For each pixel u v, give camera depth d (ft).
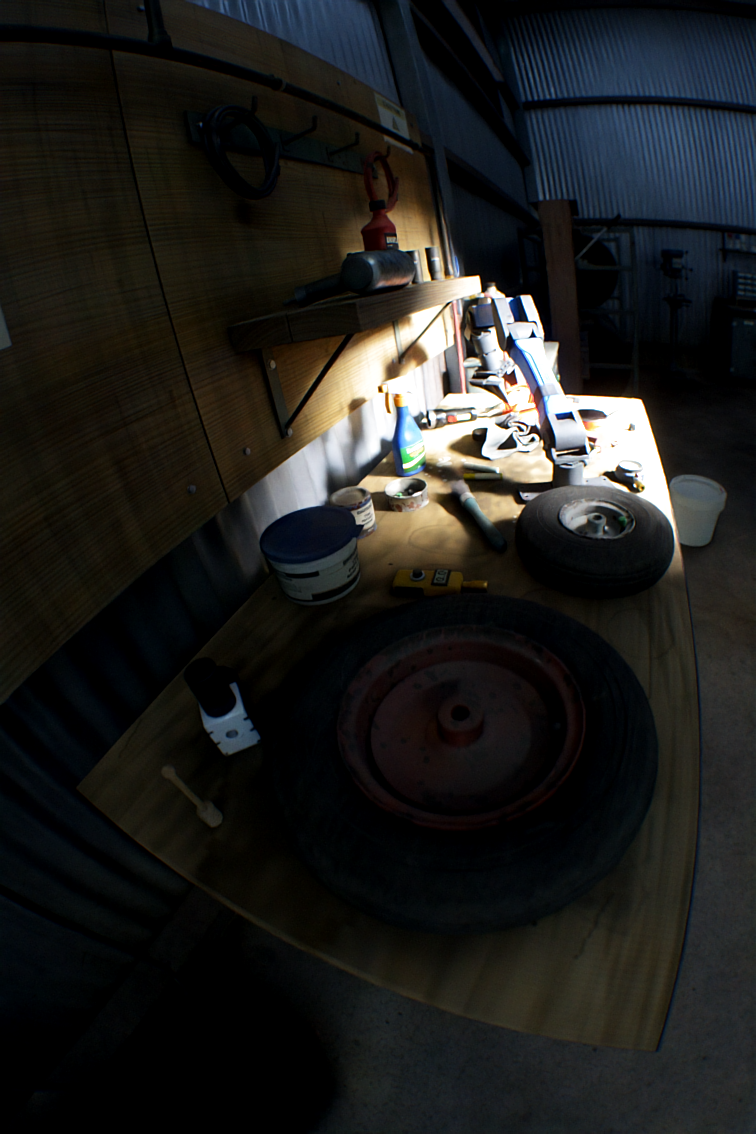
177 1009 2.370
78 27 0.812
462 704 1.318
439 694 1.499
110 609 2.151
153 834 1.326
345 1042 2.124
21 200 1.019
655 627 1.700
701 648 4.612
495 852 0.889
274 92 1.907
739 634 4.572
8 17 0.549
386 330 3.601
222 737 1.552
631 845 1.014
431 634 1.606
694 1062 1.202
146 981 1.970
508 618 1.555
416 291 2.230
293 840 1.071
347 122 2.624
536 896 0.805
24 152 0.943
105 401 1.561
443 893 0.847
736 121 8.058
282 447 2.601
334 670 1.506
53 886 1.676
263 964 2.775
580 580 1.862
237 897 1.116
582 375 6.954
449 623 1.622
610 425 3.621
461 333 5.824
